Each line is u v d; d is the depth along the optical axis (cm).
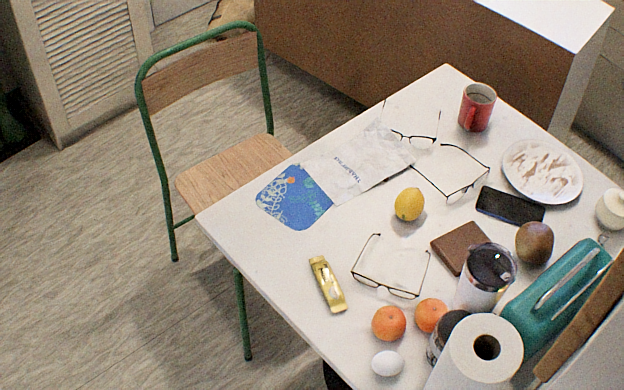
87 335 185.7
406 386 100.3
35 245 208.0
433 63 197.3
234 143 240.3
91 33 211.8
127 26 221.7
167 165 232.8
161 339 185.6
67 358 180.0
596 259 98.1
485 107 132.8
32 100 238.2
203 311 192.4
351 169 130.9
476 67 184.9
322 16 222.1
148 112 151.1
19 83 249.5
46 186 226.1
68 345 183.0
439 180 130.3
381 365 99.0
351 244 119.6
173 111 252.6
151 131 154.4
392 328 102.9
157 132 244.5
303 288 113.2
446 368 82.2
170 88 152.7
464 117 137.7
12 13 184.8
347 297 111.9
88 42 213.1
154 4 283.0
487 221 123.1
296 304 111.0
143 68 142.9
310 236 120.8
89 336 185.5
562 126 200.1
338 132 139.5
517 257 117.2
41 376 175.3
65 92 220.7
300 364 180.8
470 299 99.9
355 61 224.6
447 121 142.2
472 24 175.7
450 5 177.3
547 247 111.3
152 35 288.7
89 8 204.3
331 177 130.3
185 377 177.5
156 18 289.5
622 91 212.2
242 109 253.0
